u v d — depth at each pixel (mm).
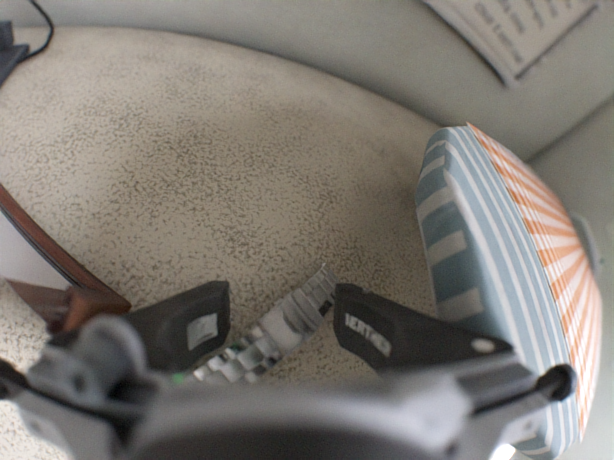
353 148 284
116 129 157
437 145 136
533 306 99
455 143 135
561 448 68
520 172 230
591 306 232
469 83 420
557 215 296
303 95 291
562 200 655
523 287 100
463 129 168
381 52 347
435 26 306
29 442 54
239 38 287
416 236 266
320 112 289
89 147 140
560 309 124
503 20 277
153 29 236
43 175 115
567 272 182
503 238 109
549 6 232
